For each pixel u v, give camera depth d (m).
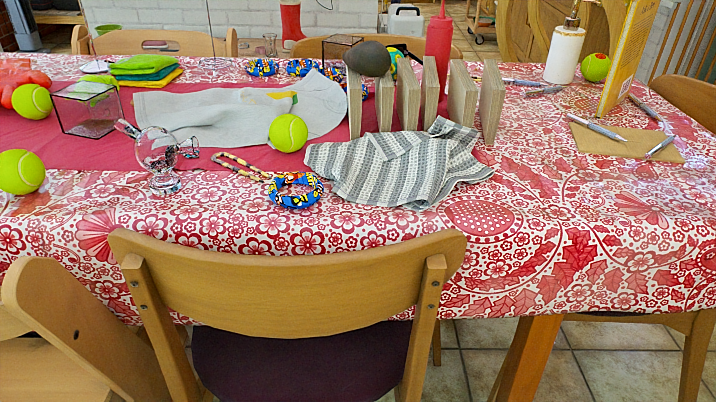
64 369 0.797
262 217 0.682
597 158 0.860
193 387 0.783
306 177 0.757
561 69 1.151
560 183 0.786
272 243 0.674
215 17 2.481
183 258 0.564
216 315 0.625
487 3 5.041
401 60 0.956
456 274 0.708
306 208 0.712
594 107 1.056
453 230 0.624
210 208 0.698
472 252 0.684
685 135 0.945
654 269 0.702
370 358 0.846
